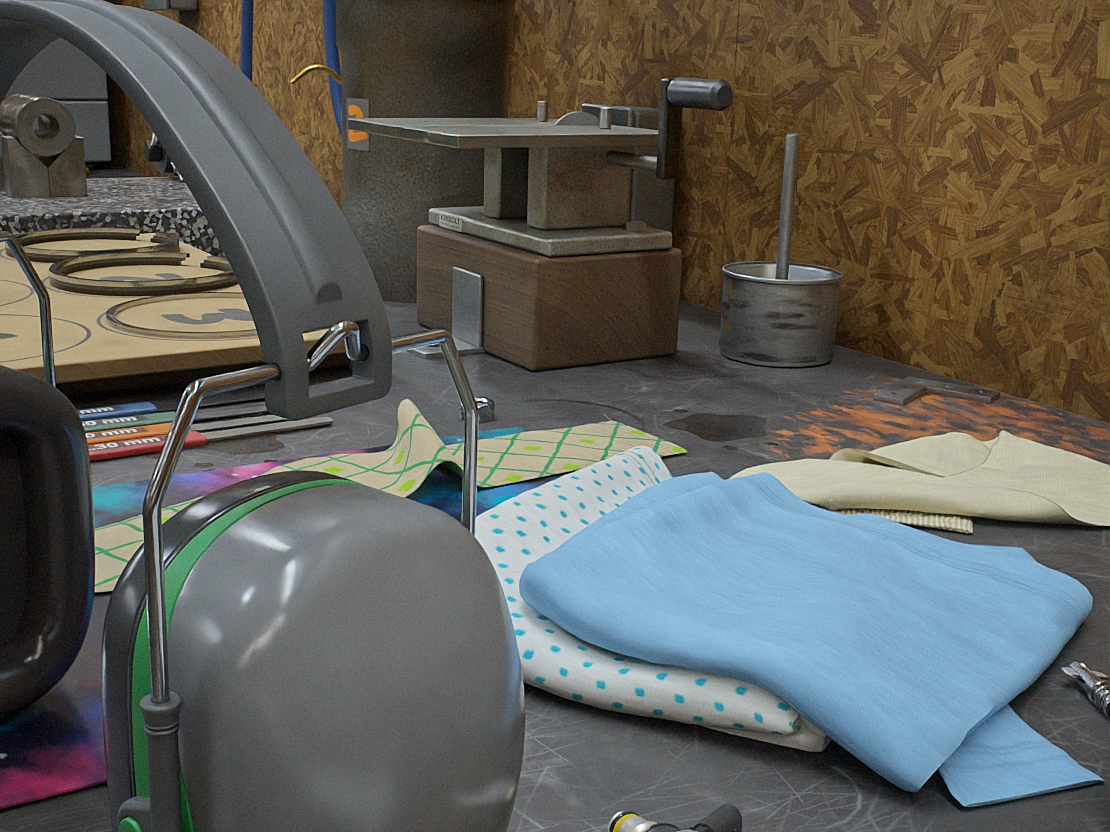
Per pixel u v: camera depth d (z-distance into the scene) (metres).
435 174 1.046
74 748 0.386
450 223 0.945
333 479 0.299
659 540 0.465
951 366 0.885
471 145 0.782
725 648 0.396
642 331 0.894
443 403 0.777
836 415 0.779
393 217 1.056
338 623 0.257
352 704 0.255
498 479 0.631
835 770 0.392
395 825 0.261
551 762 0.392
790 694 0.385
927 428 0.758
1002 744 0.402
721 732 0.412
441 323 0.955
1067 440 0.743
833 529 0.510
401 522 0.278
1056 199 0.800
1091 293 0.787
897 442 0.728
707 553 0.469
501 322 0.880
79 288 0.910
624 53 1.155
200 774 0.256
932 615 0.447
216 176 0.262
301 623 0.253
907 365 0.911
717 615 0.419
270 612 0.251
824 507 0.602
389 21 1.012
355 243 0.278
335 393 0.268
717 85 0.776
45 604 0.402
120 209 1.273
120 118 2.586
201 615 0.256
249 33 1.721
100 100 2.486
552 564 0.433
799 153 0.984
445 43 1.016
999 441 0.683
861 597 0.438
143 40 0.280
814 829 0.362
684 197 1.108
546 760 0.393
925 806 0.375
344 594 0.260
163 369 0.752
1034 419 0.784
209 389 0.244
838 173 0.953
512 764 0.292
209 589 0.258
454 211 0.958
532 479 0.639
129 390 0.783
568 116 0.905
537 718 0.417
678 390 0.824
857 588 0.446
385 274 1.069
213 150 0.266
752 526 0.507
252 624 0.250
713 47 1.053
